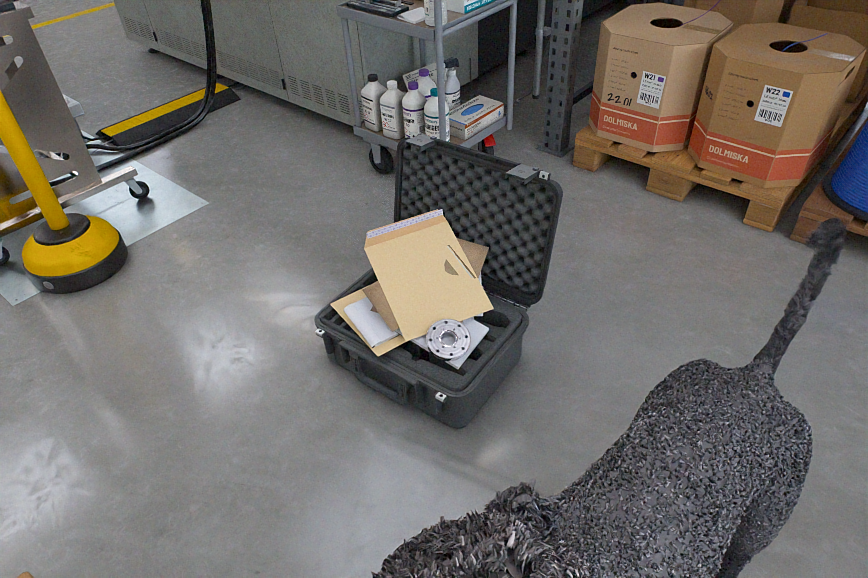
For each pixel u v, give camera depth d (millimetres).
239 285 2144
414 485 1538
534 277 1743
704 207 2364
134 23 3650
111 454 1648
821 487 1488
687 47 2149
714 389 940
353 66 2388
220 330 1981
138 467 1614
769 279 2044
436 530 594
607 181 2531
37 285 2150
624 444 891
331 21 2544
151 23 3520
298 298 2079
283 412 1725
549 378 1773
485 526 587
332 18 2531
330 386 1787
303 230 2371
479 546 554
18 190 2232
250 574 1392
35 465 1634
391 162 2594
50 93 2186
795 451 954
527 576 550
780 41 2280
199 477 1583
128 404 1772
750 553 1102
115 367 1882
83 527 1496
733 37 2176
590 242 2235
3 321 2060
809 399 1679
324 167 2718
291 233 2360
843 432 1598
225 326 1994
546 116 2653
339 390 1775
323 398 1756
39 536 1485
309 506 1509
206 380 1826
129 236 2389
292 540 1446
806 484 1495
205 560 1421
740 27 2242
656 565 756
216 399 1771
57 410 1768
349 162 2741
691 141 2357
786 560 1363
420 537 595
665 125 2336
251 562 1412
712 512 806
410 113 2323
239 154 2839
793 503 1007
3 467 1634
